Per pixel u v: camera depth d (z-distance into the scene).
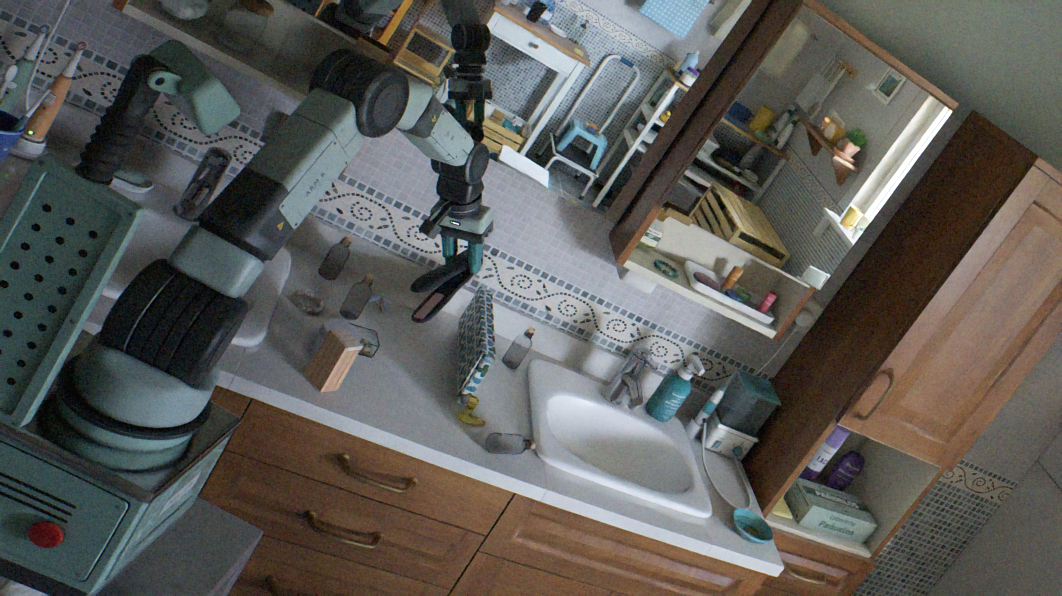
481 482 1.702
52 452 0.931
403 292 1.992
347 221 1.900
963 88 2.389
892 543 2.923
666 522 1.918
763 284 2.368
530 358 2.132
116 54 1.599
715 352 2.397
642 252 2.150
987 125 2.334
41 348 0.905
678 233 2.221
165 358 0.981
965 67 2.367
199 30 1.567
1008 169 2.193
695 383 2.410
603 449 2.153
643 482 2.165
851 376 2.254
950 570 3.051
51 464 0.937
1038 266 2.264
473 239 1.588
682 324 2.328
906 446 2.325
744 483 2.283
